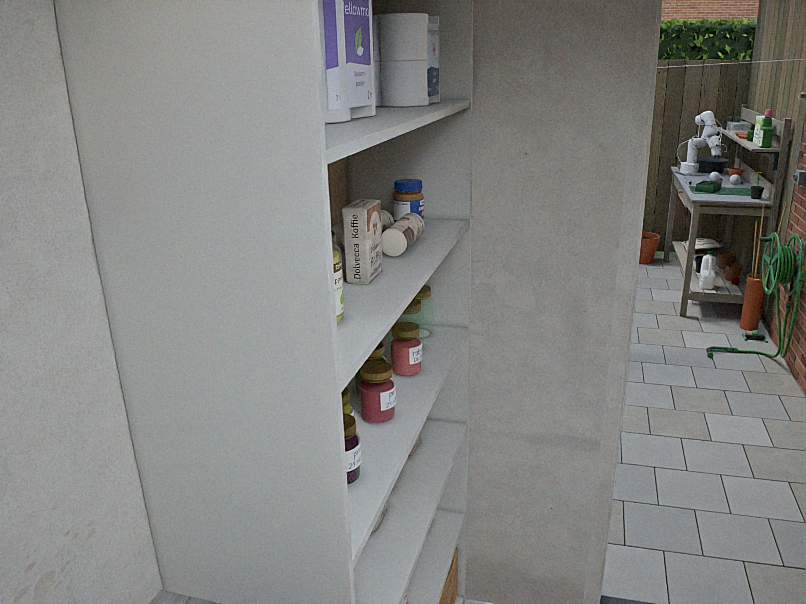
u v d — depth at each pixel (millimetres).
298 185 801
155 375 966
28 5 769
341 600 1024
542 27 1615
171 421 988
